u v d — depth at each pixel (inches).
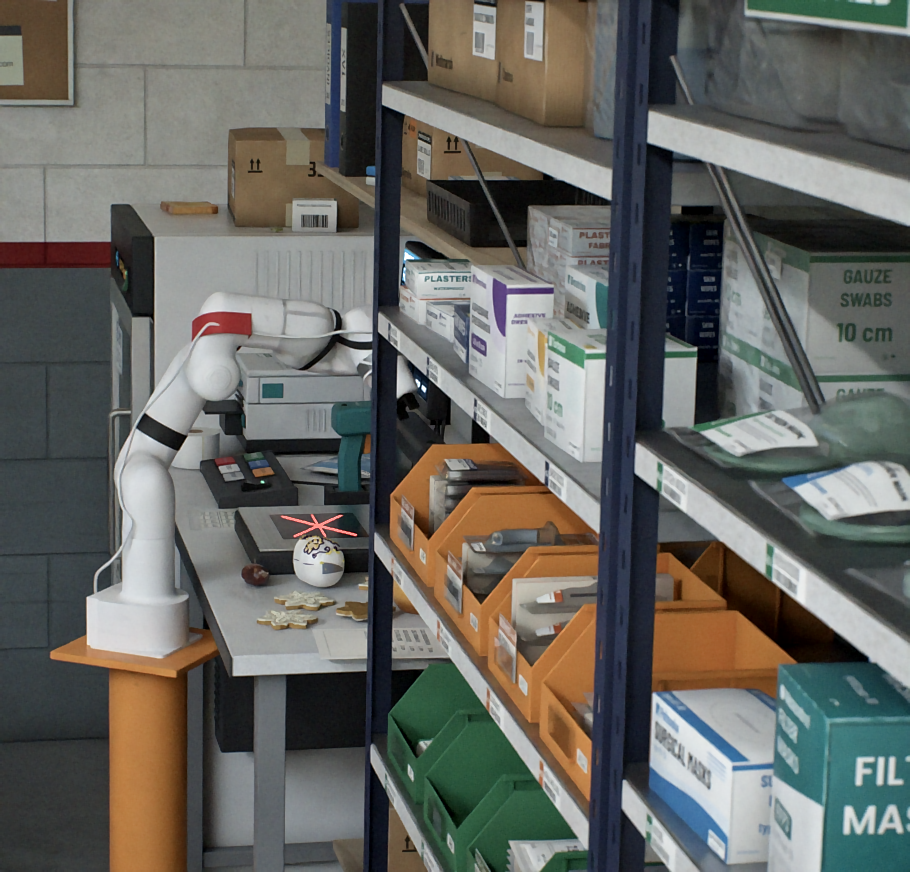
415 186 174.82
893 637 62.18
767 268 85.80
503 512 121.45
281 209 206.43
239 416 191.73
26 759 229.31
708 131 76.11
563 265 124.82
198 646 152.76
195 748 184.73
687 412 96.46
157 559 150.81
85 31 222.40
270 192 206.02
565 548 111.52
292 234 202.20
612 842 88.42
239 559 159.65
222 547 162.60
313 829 189.47
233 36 225.03
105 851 207.21
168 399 154.38
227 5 224.38
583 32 103.02
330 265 201.94
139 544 150.50
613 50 97.00
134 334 200.09
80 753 231.29
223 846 188.33
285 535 159.15
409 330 126.02
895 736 69.61
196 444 184.82
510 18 110.64
